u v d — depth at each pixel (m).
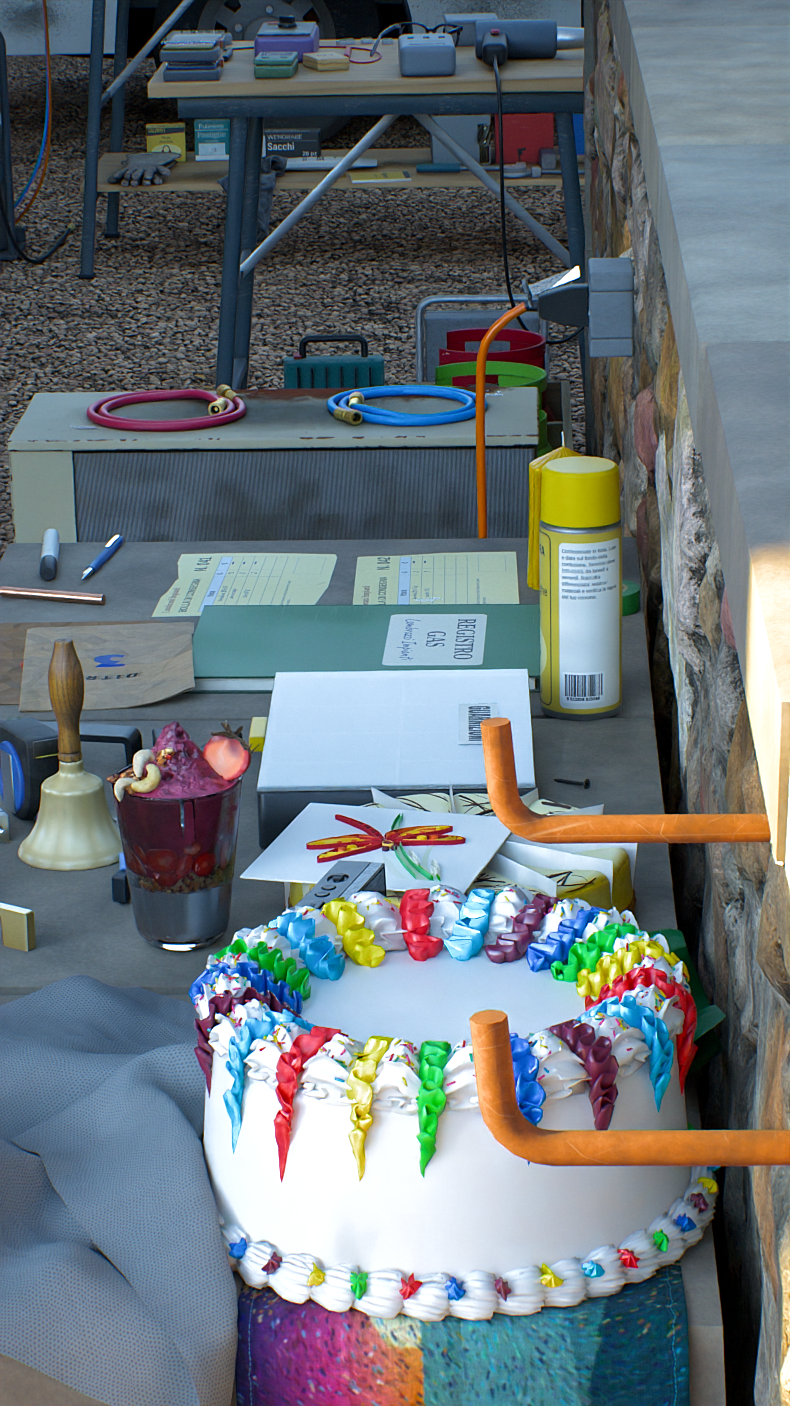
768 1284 1.768
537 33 6.516
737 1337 2.063
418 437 4.422
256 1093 1.903
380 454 4.440
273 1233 1.909
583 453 7.105
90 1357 1.880
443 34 6.480
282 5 10.694
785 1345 1.526
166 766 2.344
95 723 2.865
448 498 4.454
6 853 2.576
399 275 8.954
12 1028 2.203
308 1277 1.885
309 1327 1.877
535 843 2.433
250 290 6.961
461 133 9.113
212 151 9.267
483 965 2.045
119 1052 2.189
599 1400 1.877
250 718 2.878
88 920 2.444
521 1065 1.853
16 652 3.052
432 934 2.072
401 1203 1.868
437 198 10.003
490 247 9.270
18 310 8.612
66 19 10.657
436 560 3.312
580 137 9.106
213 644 3.017
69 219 9.806
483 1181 1.864
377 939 2.066
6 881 2.521
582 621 2.820
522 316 6.855
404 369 7.891
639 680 2.945
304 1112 1.879
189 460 4.451
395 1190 1.867
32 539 4.484
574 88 6.319
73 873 2.534
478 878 2.382
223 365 6.538
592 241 6.182
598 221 5.483
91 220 8.914
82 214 9.893
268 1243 1.911
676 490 2.518
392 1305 1.869
